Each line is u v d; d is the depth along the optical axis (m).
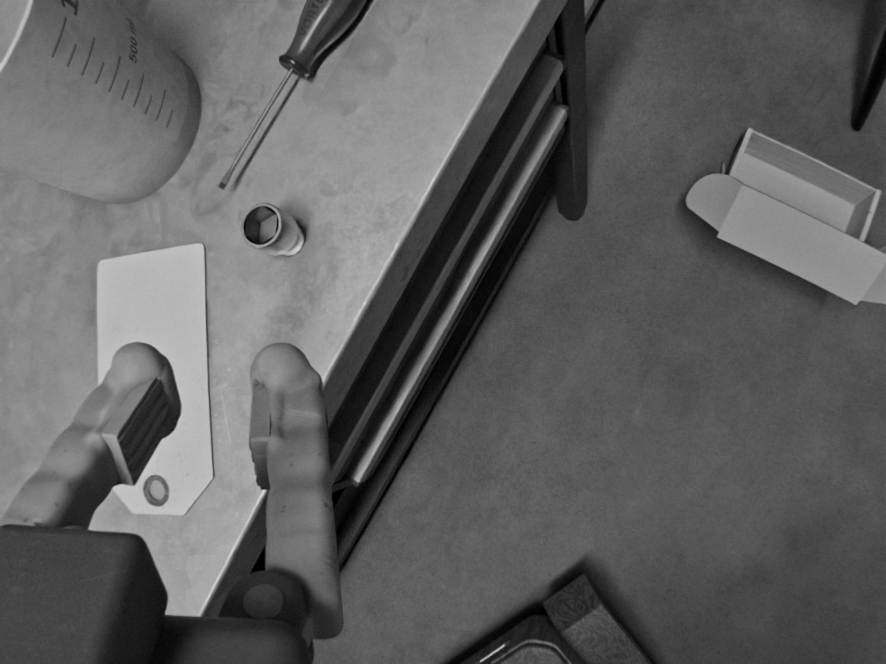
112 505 0.340
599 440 1.097
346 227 0.318
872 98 0.932
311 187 0.324
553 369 1.125
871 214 0.921
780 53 1.064
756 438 1.034
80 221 0.359
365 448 0.614
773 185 1.053
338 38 0.328
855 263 0.788
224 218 0.335
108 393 0.192
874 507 0.974
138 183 0.330
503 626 1.110
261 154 0.333
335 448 0.516
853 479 0.987
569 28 0.505
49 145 0.262
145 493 0.333
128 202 0.349
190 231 0.339
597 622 0.948
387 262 0.312
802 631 0.985
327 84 0.327
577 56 0.571
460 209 0.506
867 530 0.973
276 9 0.339
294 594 0.136
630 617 1.060
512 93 0.339
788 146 1.053
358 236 0.316
